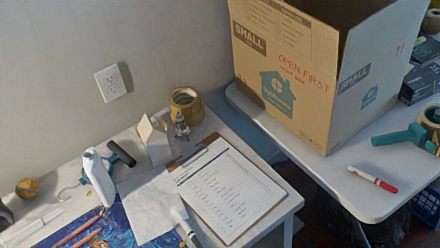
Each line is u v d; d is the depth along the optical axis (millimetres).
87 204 1228
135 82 1319
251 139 1916
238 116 1753
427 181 1238
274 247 1457
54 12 1049
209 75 1504
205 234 1134
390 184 1217
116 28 1172
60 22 1071
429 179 1240
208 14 1341
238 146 1320
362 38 1027
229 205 1179
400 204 1204
